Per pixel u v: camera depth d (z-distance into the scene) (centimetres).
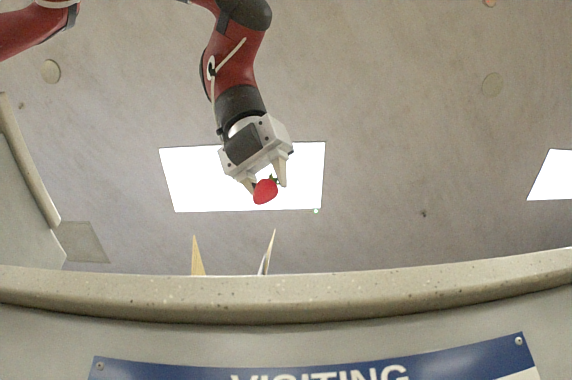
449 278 23.8
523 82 202.9
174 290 23.2
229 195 261.0
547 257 24.7
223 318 23.1
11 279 22.5
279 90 208.4
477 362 20.0
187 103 210.0
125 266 316.2
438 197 273.3
